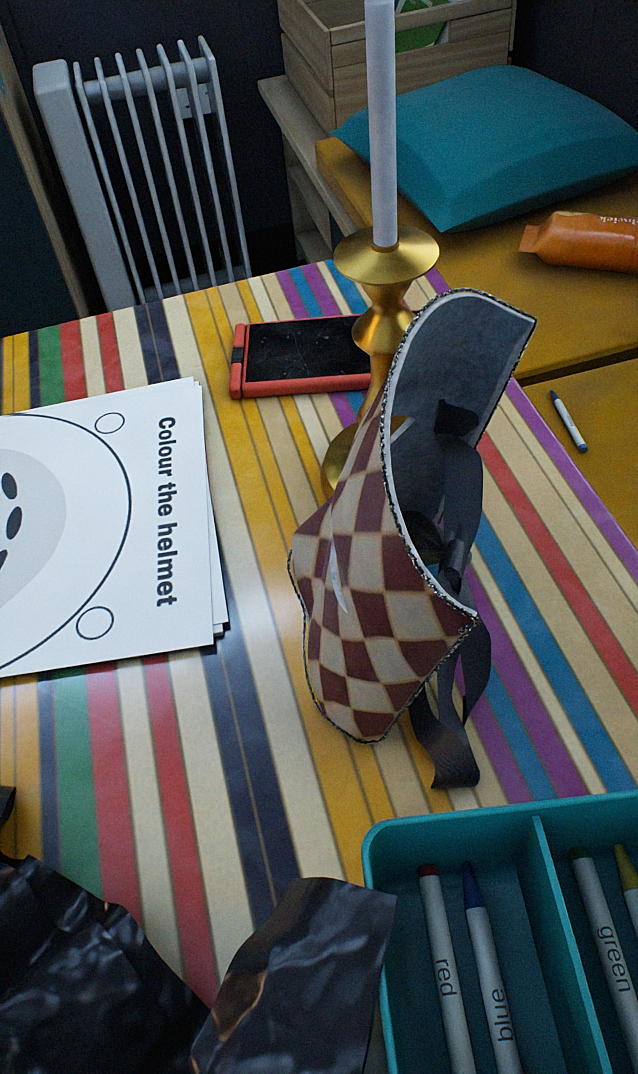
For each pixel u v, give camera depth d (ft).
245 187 6.147
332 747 1.231
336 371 1.783
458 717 1.223
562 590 1.377
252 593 1.445
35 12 4.981
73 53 5.196
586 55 4.157
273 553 1.502
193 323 2.038
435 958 0.970
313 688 1.303
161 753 1.255
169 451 1.698
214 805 1.190
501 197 3.415
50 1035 0.910
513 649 1.311
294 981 0.841
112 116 4.666
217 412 1.793
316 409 1.764
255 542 1.525
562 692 1.251
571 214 3.223
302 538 1.228
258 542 1.524
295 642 1.365
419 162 3.519
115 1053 0.926
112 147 5.681
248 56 5.481
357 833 1.140
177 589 1.447
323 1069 0.802
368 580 0.916
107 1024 0.931
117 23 5.138
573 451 2.635
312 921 0.877
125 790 1.221
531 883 0.985
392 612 0.901
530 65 4.741
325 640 1.163
